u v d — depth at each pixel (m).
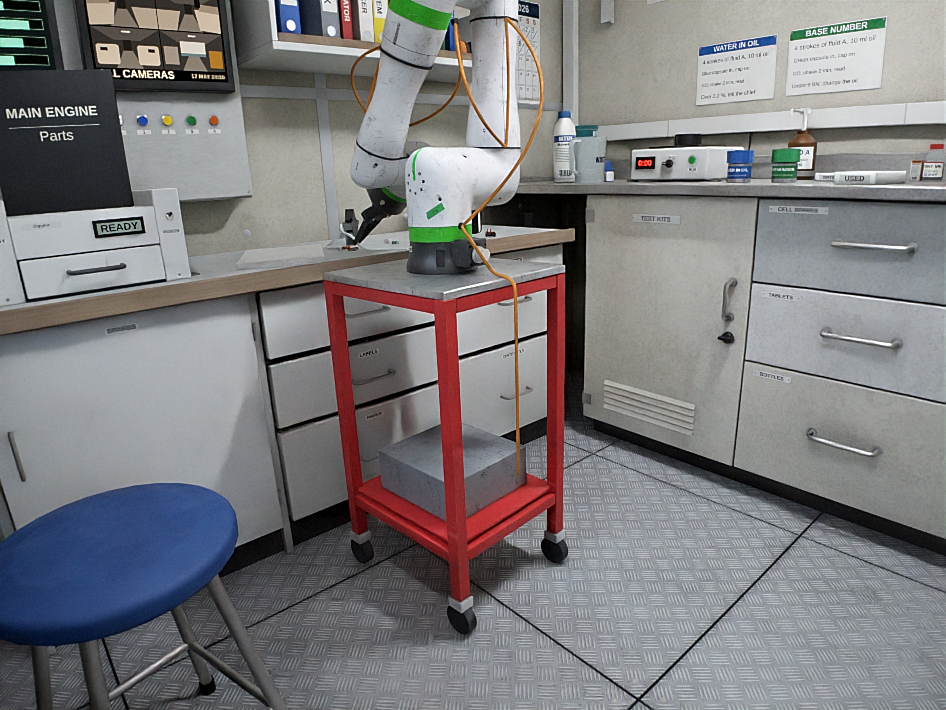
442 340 1.071
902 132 1.697
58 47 1.276
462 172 1.196
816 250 1.442
